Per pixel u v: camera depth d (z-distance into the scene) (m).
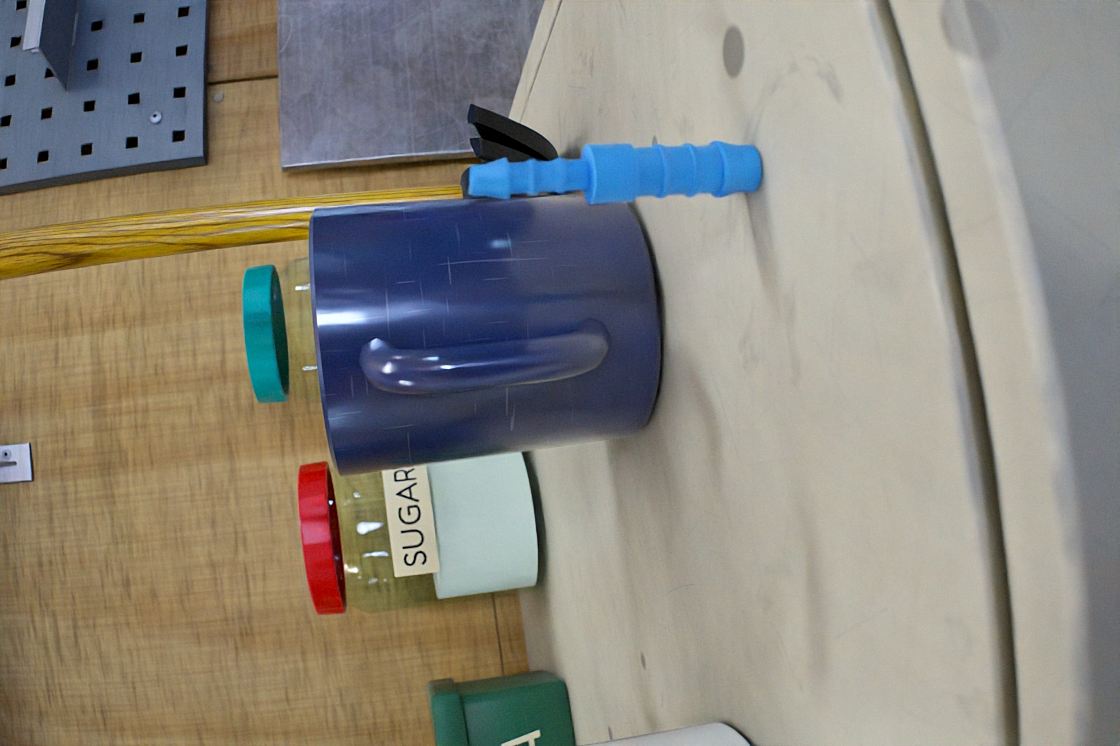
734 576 0.215
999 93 0.110
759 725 0.205
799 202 0.162
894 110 0.128
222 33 0.649
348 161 0.632
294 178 0.643
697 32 0.199
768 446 0.189
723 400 0.211
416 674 0.605
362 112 0.638
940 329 0.124
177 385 0.603
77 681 0.554
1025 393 0.108
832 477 0.161
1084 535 0.102
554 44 0.341
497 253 0.240
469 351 0.204
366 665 0.599
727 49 0.184
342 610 0.476
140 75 0.612
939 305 0.124
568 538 0.418
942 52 0.115
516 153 0.308
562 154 0.348
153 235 0.319
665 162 0.171
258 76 0.650
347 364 0.227
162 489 0.590
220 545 0.592
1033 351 0.106
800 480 0.175
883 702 0.147
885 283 0.137
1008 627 0.117
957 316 0.123
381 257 0.233
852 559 0.156
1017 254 0.107
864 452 0.149
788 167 0.165
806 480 0.172
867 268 0.142
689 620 0.252
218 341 0.614
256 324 0.456
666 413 0.255
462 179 0.347
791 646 0.185
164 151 0.607
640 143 0.251
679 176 0.172
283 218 0.331
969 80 0.111
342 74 0.640
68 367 0.588
